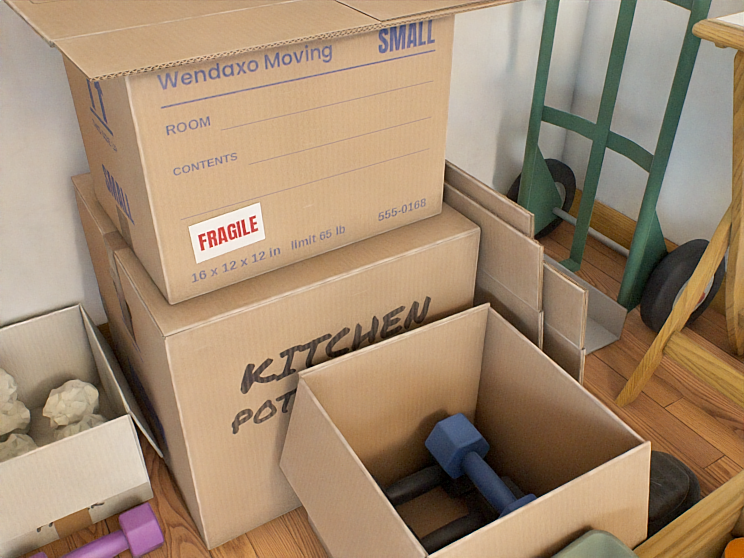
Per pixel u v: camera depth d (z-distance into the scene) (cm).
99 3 77.2
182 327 81.9
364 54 82.7
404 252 95.0
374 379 98.4
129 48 65.2
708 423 125.3
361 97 85.5
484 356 107.9
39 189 114.1
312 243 92.5
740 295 126.1
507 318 105.8
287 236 89.6
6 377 113.9
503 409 107.3
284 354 92.4
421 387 104.6
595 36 158.4
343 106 84.7
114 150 84.0
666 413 127.2
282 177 84.9
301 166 85.6
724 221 116.3
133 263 92.4
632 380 127.6
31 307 123.4
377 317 98.4
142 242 87.0
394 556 74.6
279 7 76.5
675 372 136.0
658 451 113.6
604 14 154.5
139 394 119.6
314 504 89.3
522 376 100.3
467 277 104.3
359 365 95.5
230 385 90.0
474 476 99.5
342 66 81.9
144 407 119.0
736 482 93.9
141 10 75.1
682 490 105.6
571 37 159.7
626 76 154.5
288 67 78.1
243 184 82.4
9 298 120.5
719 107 138.0
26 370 122.2
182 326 82.0
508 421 107.0
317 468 88.0
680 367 137.1
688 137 145.9
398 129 91.1
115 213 96.3
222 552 103.9
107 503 107.1
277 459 102.0
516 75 156.6
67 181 115.8
